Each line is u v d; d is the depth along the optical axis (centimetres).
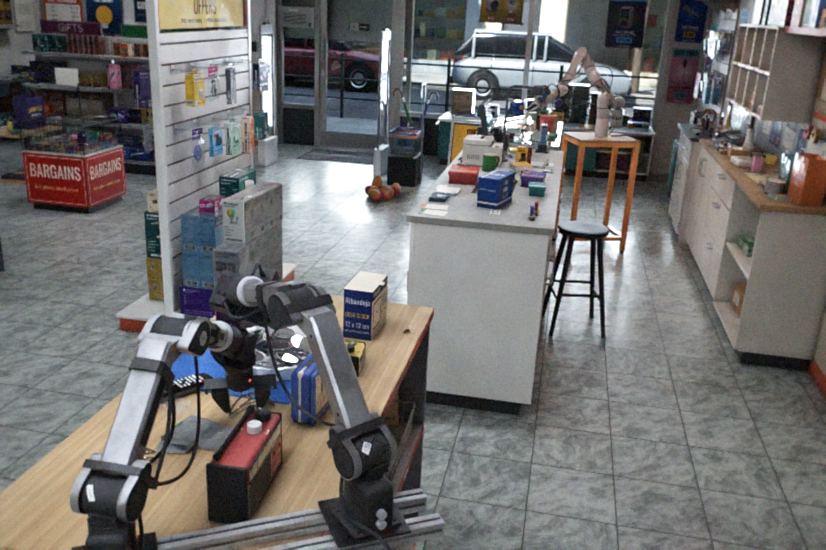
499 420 361.6
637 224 710.3
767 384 409.6
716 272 499.3
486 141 449.4
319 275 541.0
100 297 484.6
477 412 367.8
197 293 422.5
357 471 127.4
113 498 114.4
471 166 420.6
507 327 350.9
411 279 353.2
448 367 363.1
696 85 820.8
